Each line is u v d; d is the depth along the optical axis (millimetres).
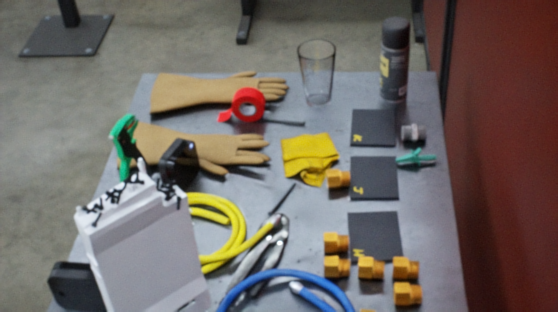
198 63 3514
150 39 3717
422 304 1277
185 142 1517
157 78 1829
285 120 1695
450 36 2121
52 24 3886
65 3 3750
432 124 1655
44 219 2765
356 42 3554
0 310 2445
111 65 3557
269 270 1325
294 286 1304
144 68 3515
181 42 3673
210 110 1758
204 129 1703
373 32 3612
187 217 1107
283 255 1388
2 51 3734
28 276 2552
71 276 1260
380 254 1364
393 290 1293
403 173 1538
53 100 3364
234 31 3717
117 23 3868
